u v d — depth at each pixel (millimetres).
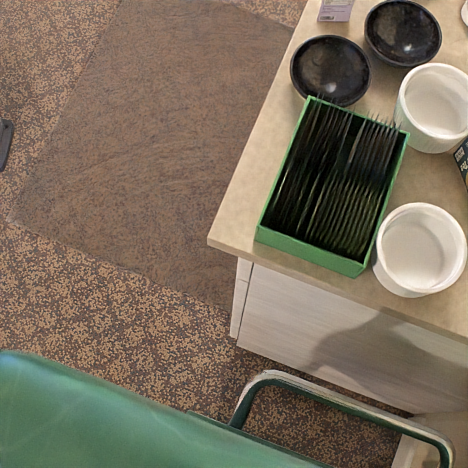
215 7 1789
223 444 94
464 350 742
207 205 1630
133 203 1629
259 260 670
